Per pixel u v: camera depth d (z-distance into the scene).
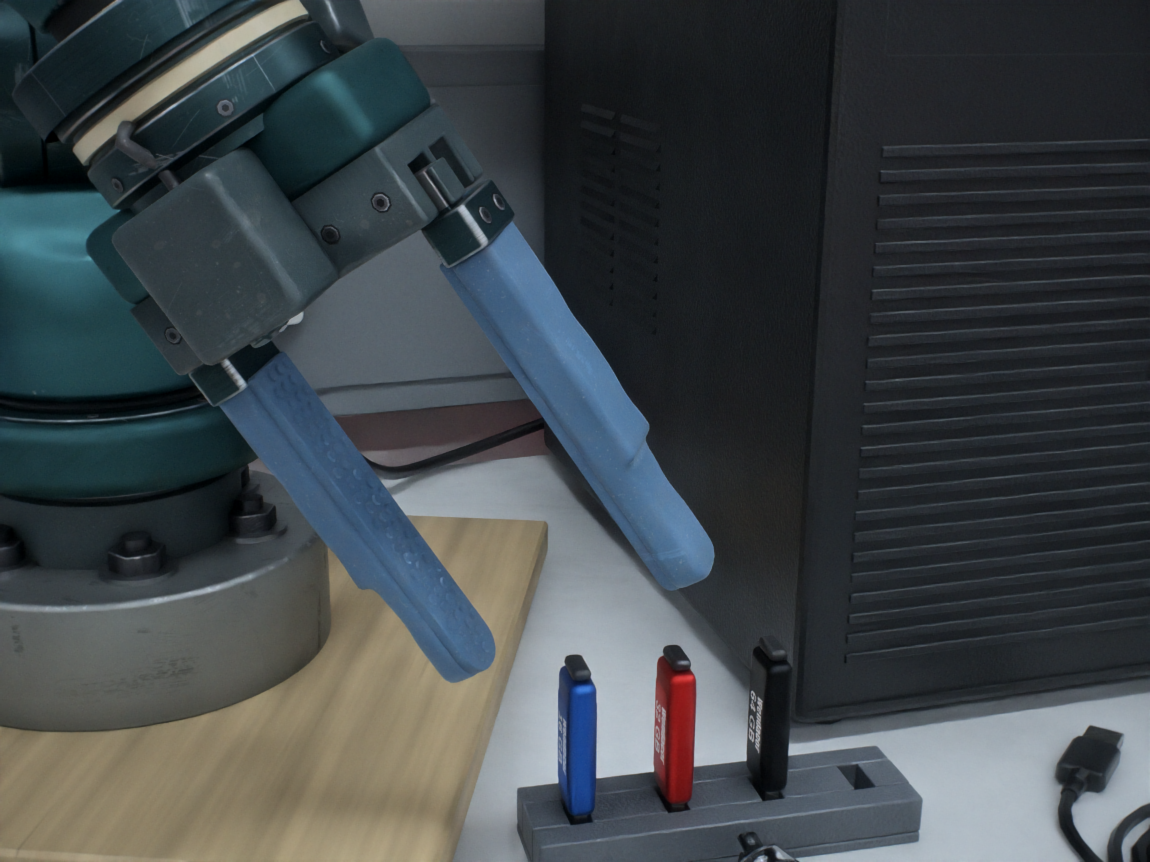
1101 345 0.490
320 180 0.318
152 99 0.307
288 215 0.317
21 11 0.321
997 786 0.483
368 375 0.774
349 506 0.370
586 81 0.667
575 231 0.703
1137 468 0.509
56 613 0.465
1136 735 0.516
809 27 0.445
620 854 0.426
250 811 0.434
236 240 0.305
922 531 0.492
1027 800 0.475
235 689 0.496
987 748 0.507
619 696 0.541
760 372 0.502
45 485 0.470
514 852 0.444
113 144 0.316
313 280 0.315
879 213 0.453
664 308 0.590
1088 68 0.458
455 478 0.776
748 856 0.406
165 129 0.308
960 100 0.449
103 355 0.471
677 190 0.565
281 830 0.424
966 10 0.441
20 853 0.414
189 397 0.499
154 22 0.300
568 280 0.721
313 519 0.374
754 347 0.506
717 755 0.501
